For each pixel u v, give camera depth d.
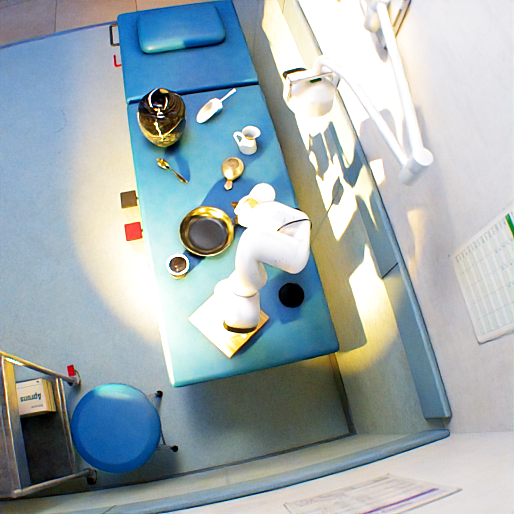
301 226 1.209
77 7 3.002
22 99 2.671
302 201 2.213
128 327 2.223
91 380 2.116
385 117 1.216
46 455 1.704
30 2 3.014
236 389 2.157
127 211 2.441
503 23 0.682
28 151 2.536
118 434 1.523
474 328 0.980
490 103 0.782
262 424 2.106
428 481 0.701
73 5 3.010
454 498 0.551
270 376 2.190
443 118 0.949
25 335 2.163
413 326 1.252
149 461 2.005
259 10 2.227
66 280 2.282
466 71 0.826
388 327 1.483
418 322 1.222
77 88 2.721
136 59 2.073
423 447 1.078
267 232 1.129
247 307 1.236
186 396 2.128
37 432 1.734
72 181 2.484
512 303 0.831
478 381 0.997
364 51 1.237
